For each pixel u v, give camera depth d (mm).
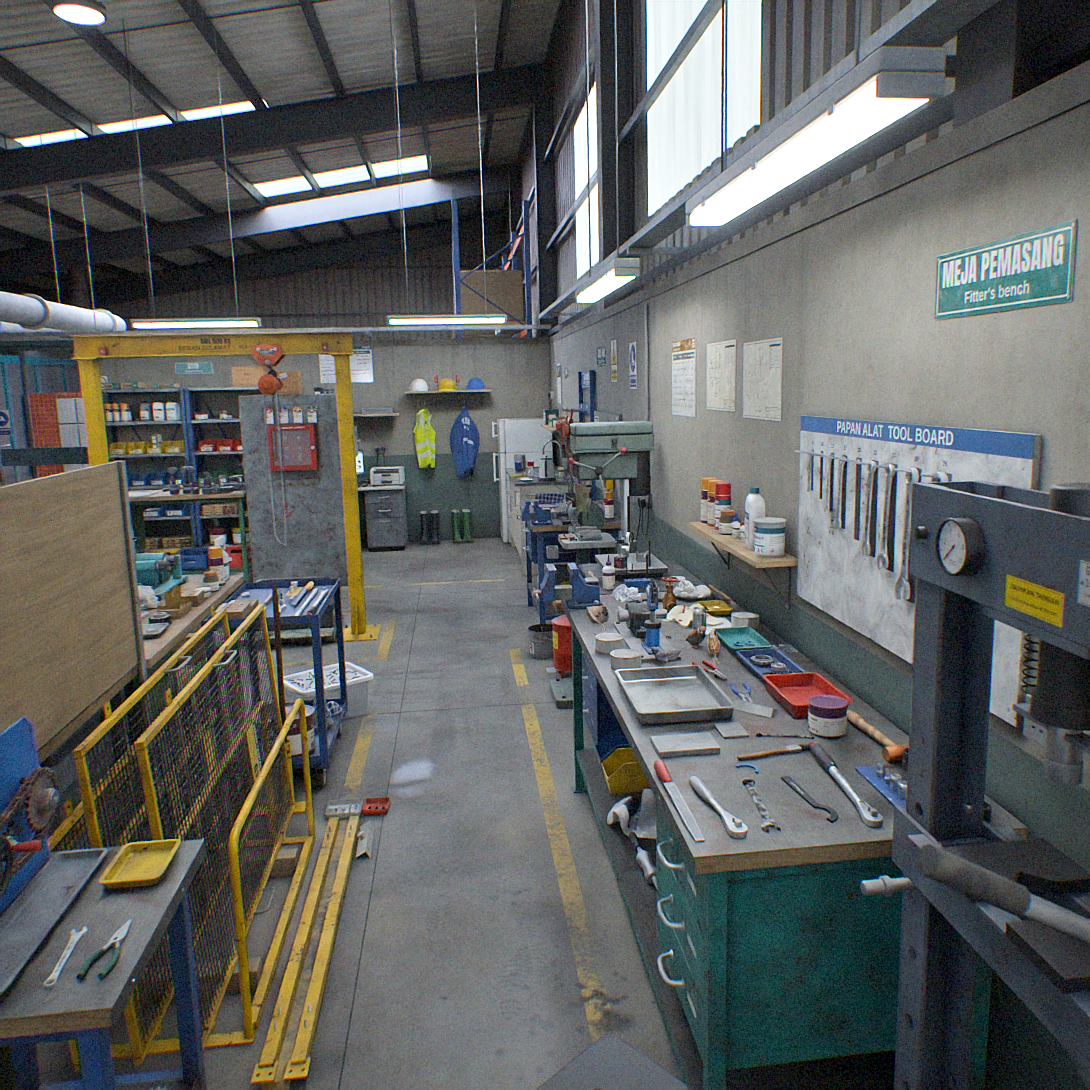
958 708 1565
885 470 2328
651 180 6024
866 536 2440
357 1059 2423
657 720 2419
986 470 1909
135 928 1752
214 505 9828
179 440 10053
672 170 5459
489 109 11080
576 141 9351
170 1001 2557
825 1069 2090
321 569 8200
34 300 9611
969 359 1985
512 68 11038
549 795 3949
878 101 1464
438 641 6378
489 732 4683
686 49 4789
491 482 10575
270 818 3562
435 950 2883
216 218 15581
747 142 2997
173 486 8015
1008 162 1817
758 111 3978
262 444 7957
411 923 3031
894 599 2341
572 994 2661
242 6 8456
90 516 2795
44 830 1878
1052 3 1890
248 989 2482
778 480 3198
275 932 2950
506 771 4205
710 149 4718
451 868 3371
